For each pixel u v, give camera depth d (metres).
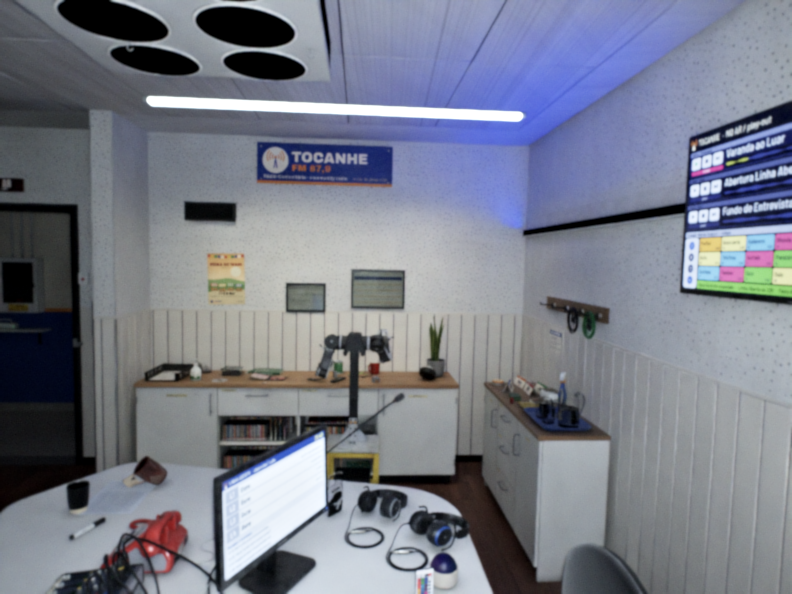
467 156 4.253
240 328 4.224
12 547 1.707
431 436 3.928
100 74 2.767
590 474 2.773
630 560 2.603
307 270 4.230
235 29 1.495
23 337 5.553
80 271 4.106
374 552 1.724
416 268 4.295
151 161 4.082
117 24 1.479
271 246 4.195
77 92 3.088
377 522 1.920
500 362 4.400
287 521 1.597
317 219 4.205
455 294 4.330
